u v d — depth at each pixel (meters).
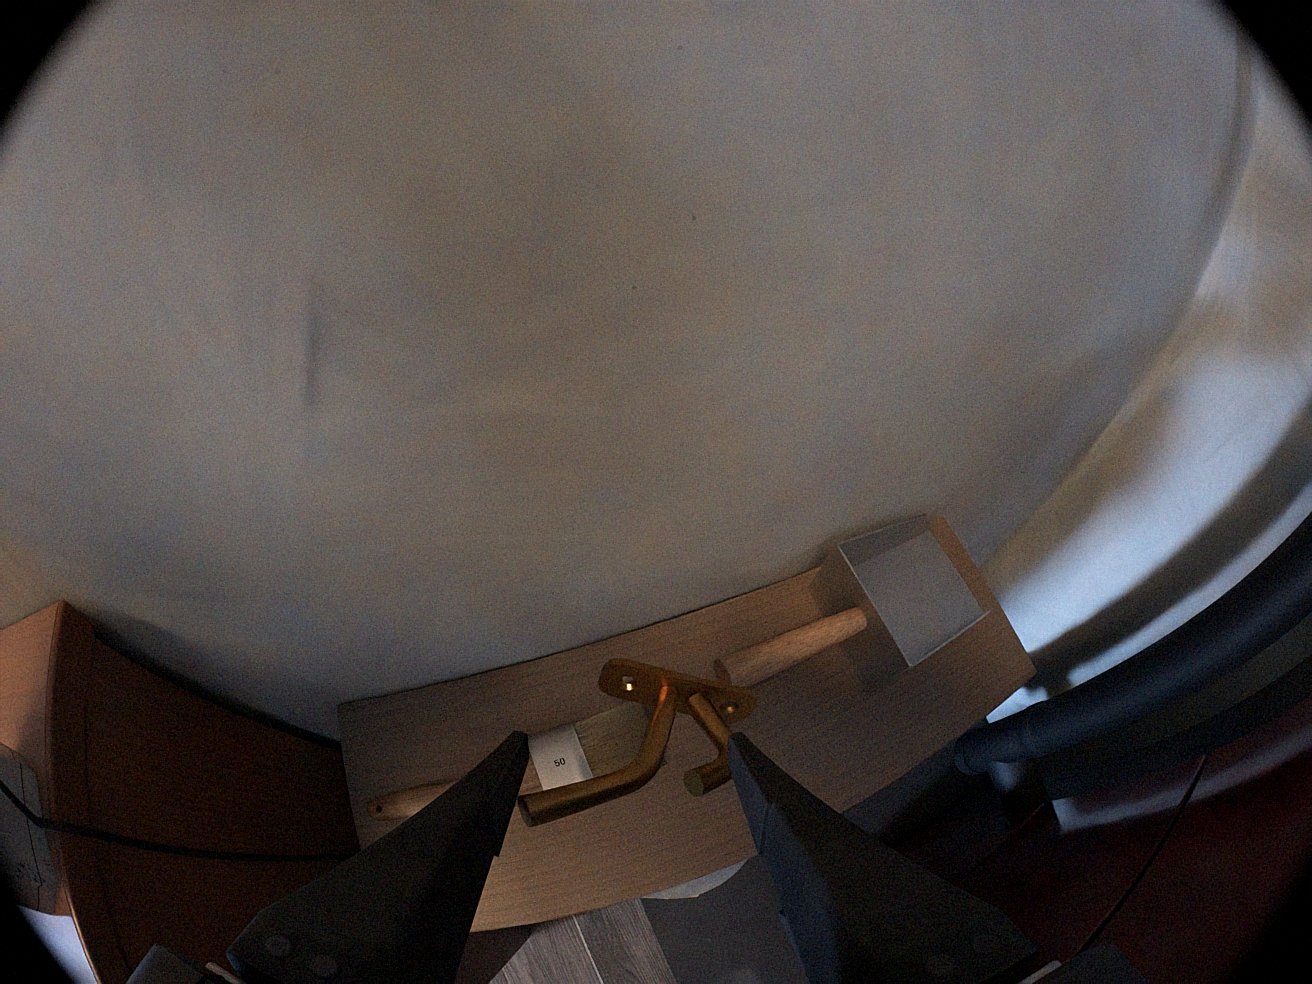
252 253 0.074
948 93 0.095
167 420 0.090
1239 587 0.185
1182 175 0.121
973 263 0.161
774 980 0.545
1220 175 0.119
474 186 0.090
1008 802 0.494
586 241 0.114
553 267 0.117
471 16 0.056
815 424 0.217
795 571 0.382
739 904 0.652
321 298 0.093
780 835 0.081
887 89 0.093
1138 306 0.243
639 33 0.071
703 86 0.087
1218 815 0.105
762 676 0.268
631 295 0.133
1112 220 0.152
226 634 0.181
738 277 0.139
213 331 0.082
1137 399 0.429
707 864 0.250
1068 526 0.609
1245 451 0.253
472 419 0.147
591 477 0.194
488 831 0.085
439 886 0.056
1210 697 0.304
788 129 0.101
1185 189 0.132
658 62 0.079
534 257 0.112
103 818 0.067
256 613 0.179
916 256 0.151
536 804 0.104
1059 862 0.270
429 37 0.056
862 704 0.317
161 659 0.173
